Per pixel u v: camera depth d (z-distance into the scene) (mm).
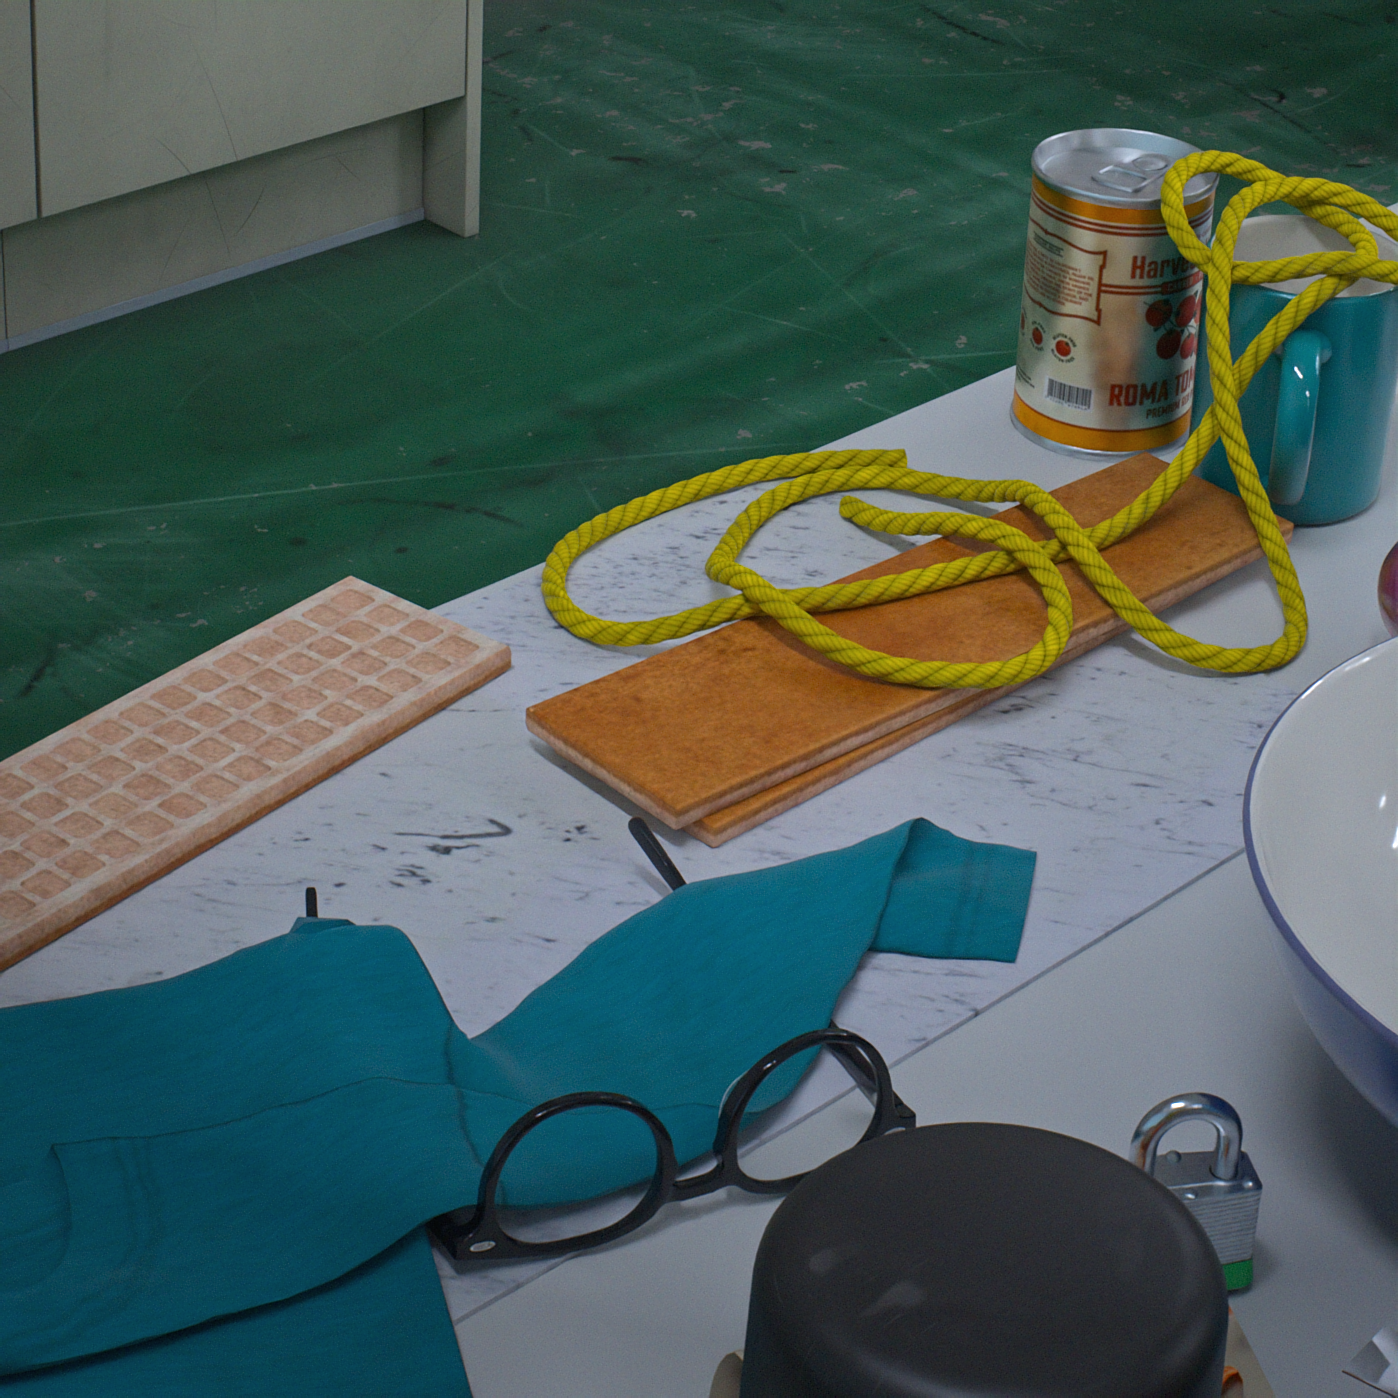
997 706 1100
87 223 3007
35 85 2841
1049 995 953
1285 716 923
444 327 3091
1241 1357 751
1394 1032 786
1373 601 1186
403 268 3209
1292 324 1187
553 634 1125
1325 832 931
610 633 1111
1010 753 1073
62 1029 883
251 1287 795
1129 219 1240
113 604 2572
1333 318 1199
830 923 958
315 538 2697
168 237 3085
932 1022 934
